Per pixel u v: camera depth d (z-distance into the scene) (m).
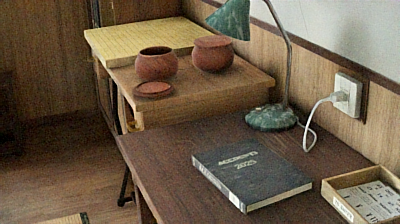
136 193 1.302
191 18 2.032
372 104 1.035
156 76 1.389
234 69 1.494
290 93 1.374
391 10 0.918
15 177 2.454
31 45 2.811
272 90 1.475
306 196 0.962
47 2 2.749
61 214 2.143
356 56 1.060
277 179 0.986
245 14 1.152
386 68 0.971
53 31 2.828
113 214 2.133
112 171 2.475
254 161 1.057
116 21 2.029
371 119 1.048
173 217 0.924
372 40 0.995
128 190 2.307
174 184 1.031
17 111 2.839
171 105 1.317
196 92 1.337
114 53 1.612
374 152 1.058
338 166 1.059
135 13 2.045
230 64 1.469
